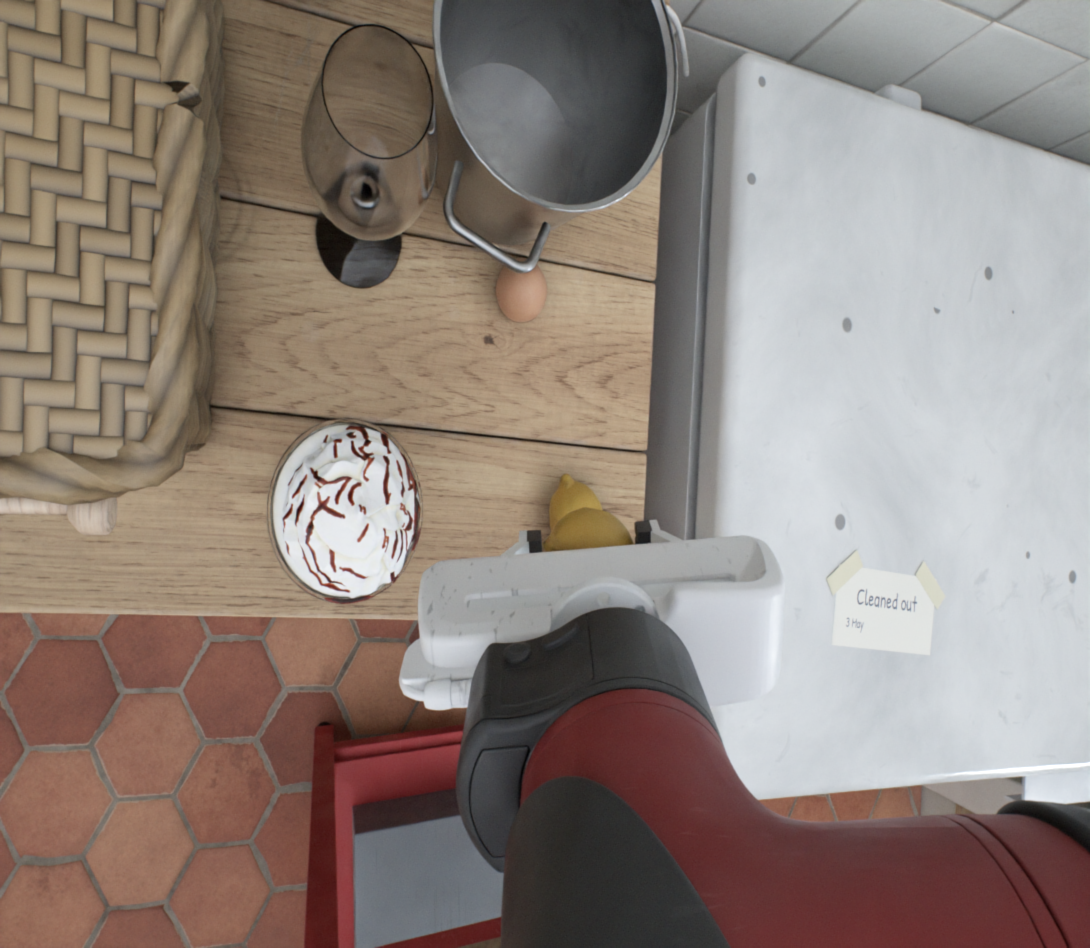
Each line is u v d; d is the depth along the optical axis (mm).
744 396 624
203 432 481
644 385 646
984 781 1603
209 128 454
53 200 308
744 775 624
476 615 339
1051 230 757
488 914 1156
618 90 538
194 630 1232
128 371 318
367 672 1334
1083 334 774
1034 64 795
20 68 304
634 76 517
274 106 539
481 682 277
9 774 1142
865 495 670
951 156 709
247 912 1261
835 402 658
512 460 603
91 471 308
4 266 302
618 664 258
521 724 252
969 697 716
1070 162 770
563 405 619
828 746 655
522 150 602
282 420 540
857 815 1732
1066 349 765
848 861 180
